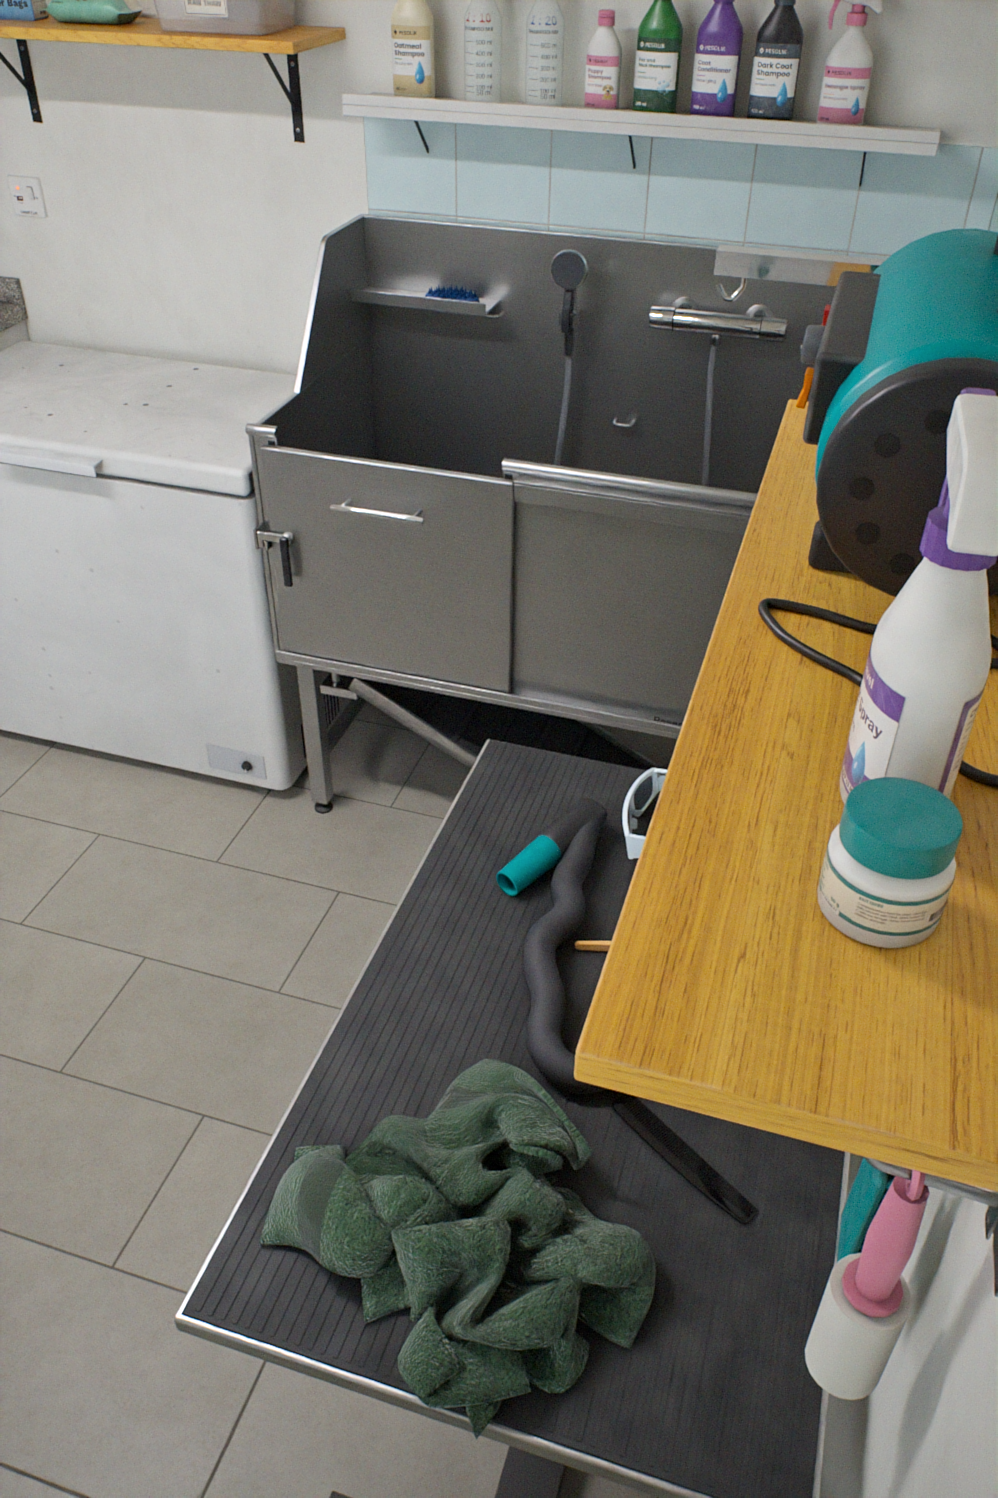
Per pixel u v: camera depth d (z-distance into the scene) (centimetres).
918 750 57.4
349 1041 127.5
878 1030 51.5
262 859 264.2
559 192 236.3
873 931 54.6
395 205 247.9
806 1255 108.5
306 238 258.8
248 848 267.1
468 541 215.1
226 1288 105.6
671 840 61.3
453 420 266.9
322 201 252.9
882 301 83.8
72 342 292.9
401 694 252.3
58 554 254.8
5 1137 206.8
